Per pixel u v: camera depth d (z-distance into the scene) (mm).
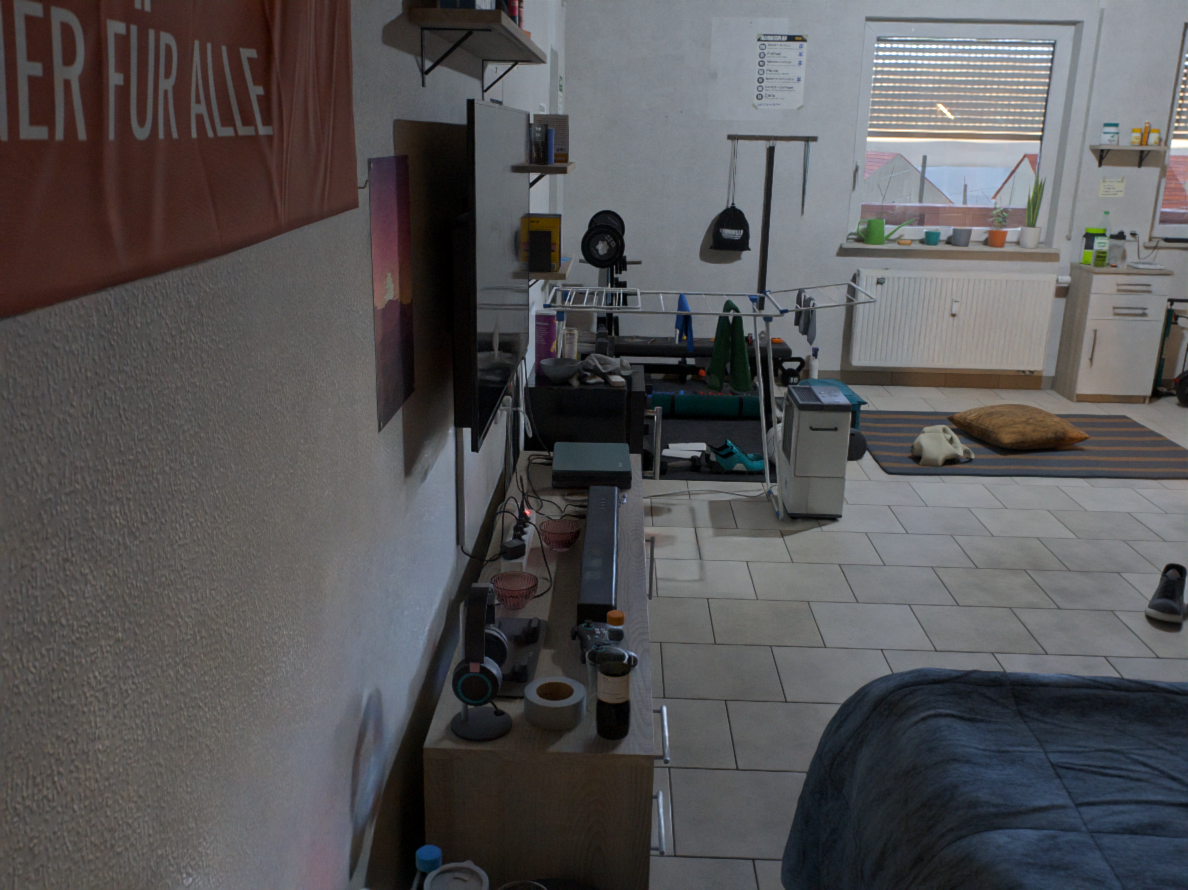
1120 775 1680
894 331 6673
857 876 1810
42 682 711
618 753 1834
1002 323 6640
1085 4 6227
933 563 4006
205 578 989
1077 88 6359
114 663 813
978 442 5606
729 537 4221
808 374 6889
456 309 2065
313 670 1357
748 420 5947
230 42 1007
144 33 803
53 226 698
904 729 1850
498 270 2298
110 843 815
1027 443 5399
